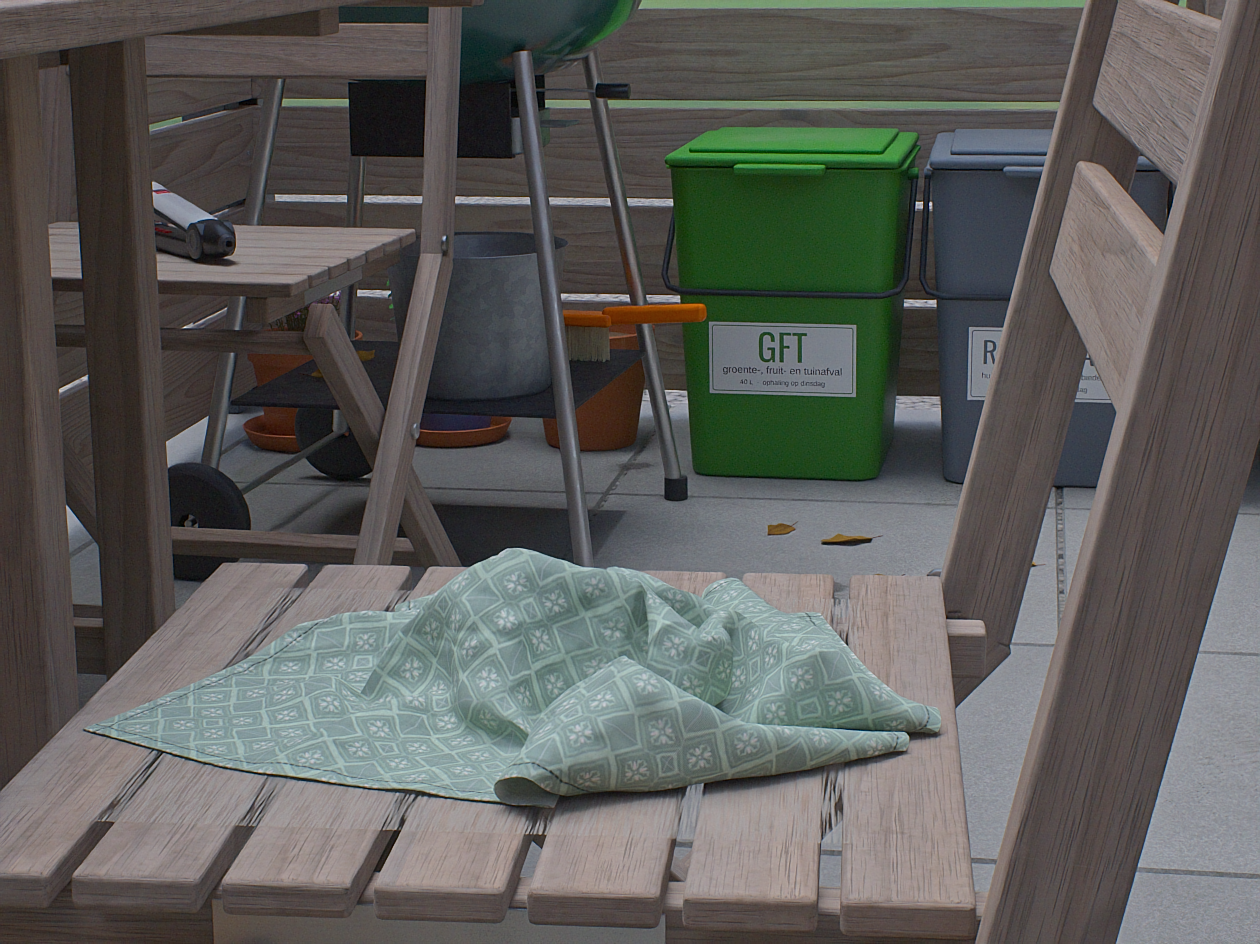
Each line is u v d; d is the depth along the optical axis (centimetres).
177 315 338.6
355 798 88.0
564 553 294.0
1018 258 314.0
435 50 241.7
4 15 97.1
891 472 331.8
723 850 83.0
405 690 97.6
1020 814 74.9
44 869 81.9
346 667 102.0
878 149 315.5
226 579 116.7
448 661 96.4
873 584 115.1
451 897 80.3
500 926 82.9
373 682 98.2
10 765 116.1
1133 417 71.5
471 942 83.1
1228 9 69.8
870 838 84.0
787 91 354.7
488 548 294.6
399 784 88.8
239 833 86.5
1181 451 71.6
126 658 206.8
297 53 246.1
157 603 205.7
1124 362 82.6
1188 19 86.1
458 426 350.8
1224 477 71.6
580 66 358.9
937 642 106.1
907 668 102.5
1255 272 70.1
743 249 319.9
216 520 278.6
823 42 352.2
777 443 326.8
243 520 278.3
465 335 277.2
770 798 87.8
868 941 81.8
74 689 117.8
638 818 86.0
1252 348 70.7
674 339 366.3
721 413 327.1
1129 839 74.6
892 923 79.0
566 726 86.9
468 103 280.0
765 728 88.8
